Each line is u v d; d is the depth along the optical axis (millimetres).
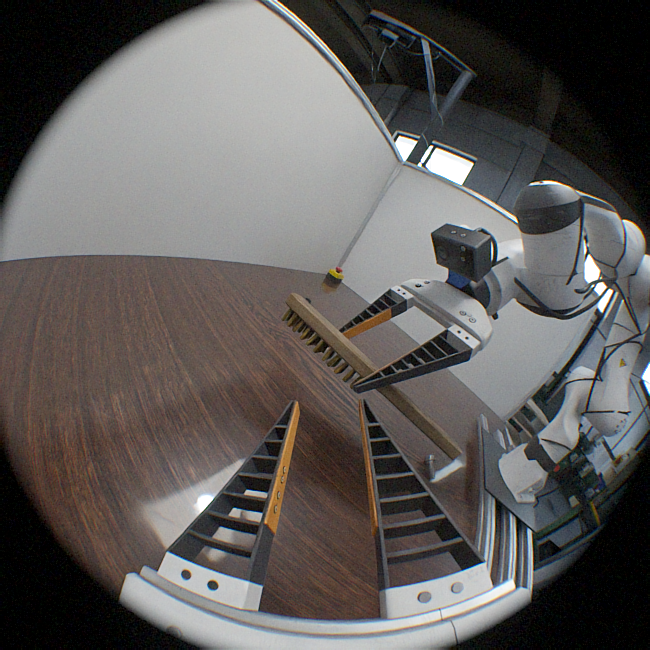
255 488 89
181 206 453
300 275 969
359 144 701
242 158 476
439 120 1058
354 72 3621
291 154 568
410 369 186
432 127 1104
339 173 762
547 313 191
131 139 232
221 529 145
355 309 960
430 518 56
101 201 271
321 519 204
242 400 307
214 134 369
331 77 397
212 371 319
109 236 340
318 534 185
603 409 182
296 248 914
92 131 143
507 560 149
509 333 781
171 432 204
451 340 206
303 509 208
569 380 335
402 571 157
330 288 1034
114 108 144
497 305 226
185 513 139
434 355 204
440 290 249
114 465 128
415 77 2824
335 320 743
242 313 496
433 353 204
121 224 350
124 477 126
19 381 77
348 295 1094
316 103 460
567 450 250
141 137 247
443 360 183
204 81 235
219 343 378
